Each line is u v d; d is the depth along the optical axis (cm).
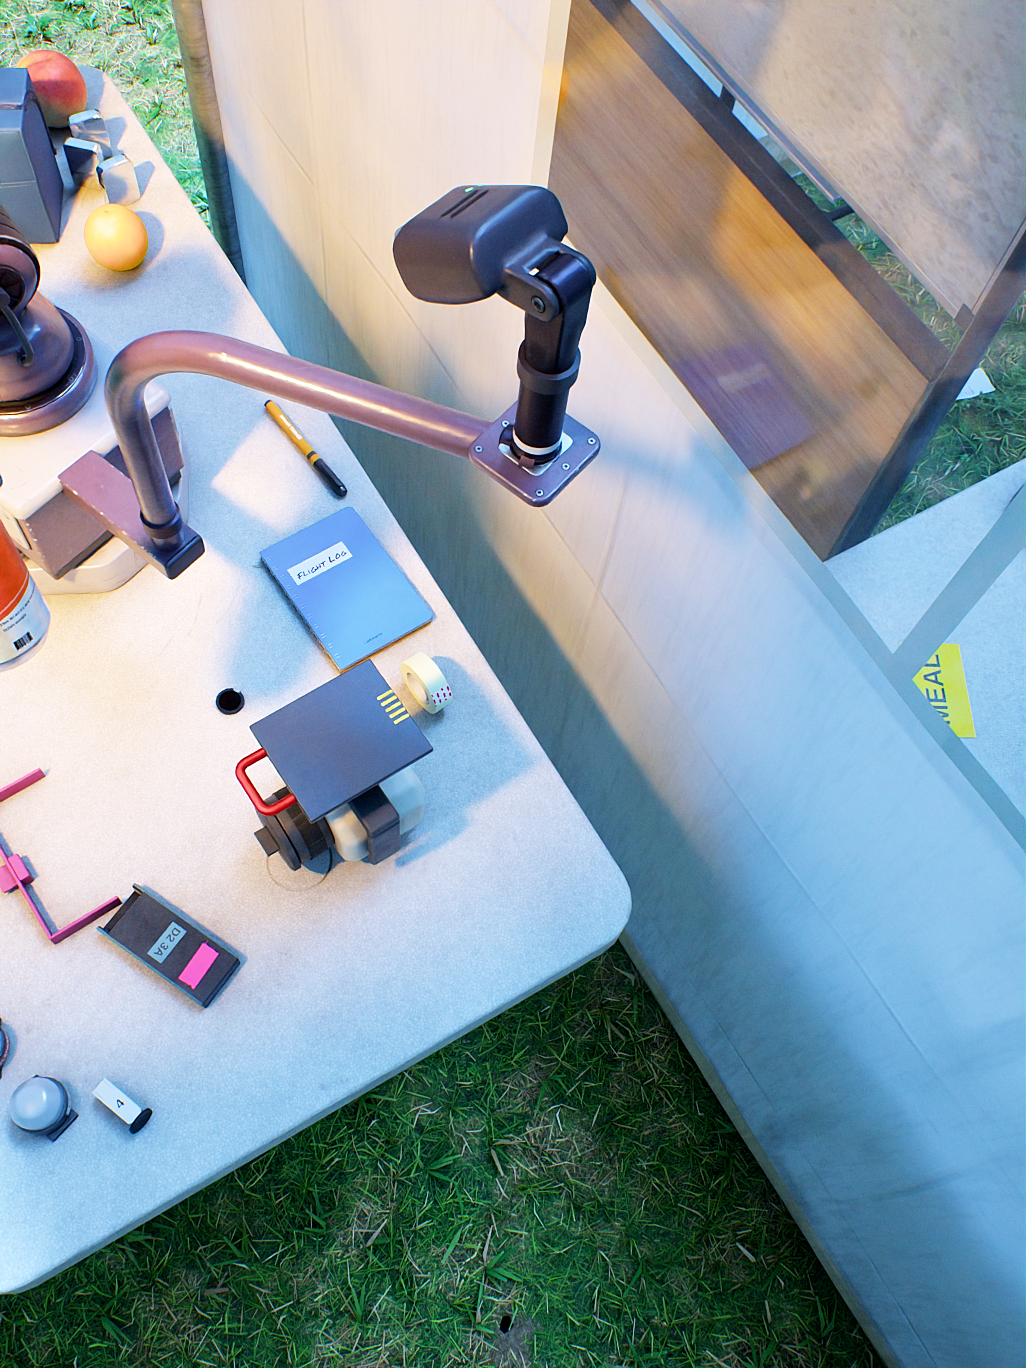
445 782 111.0
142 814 107.8
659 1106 171.2
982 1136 105.0
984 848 85.6
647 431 102.1
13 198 128.9
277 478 124.0
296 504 122.8
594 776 154.2
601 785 153.4
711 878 134.2
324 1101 98.5
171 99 250.9
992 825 83.5
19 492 100.7
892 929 102.8
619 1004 177.0
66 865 105.4
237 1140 96.8
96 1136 96.3
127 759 110.0
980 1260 116.2
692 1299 161.0
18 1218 93.4
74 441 103.2
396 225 130.8
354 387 74.0
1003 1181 105.1
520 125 98.2
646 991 177.9
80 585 115.4
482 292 60.7
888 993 108.5
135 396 81.7
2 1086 97.4
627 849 155.5
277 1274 159.1
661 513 106.4
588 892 107.4
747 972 137.3
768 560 93.9
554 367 64.6
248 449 125.3
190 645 115.3
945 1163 113.8
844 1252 150.1
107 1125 96.7
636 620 121.3
